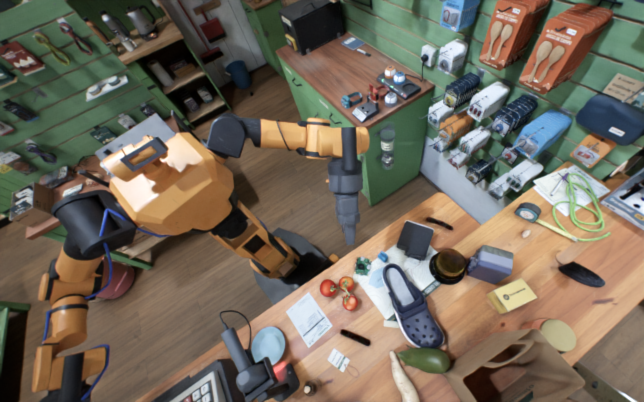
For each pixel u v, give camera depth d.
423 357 0.705
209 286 1.967
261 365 0.664
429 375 0.747
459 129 1.297
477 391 0.712
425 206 1.027
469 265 0.846
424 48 1.295
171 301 1.955
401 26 1.392
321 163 2.418
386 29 1.506
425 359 0.698
